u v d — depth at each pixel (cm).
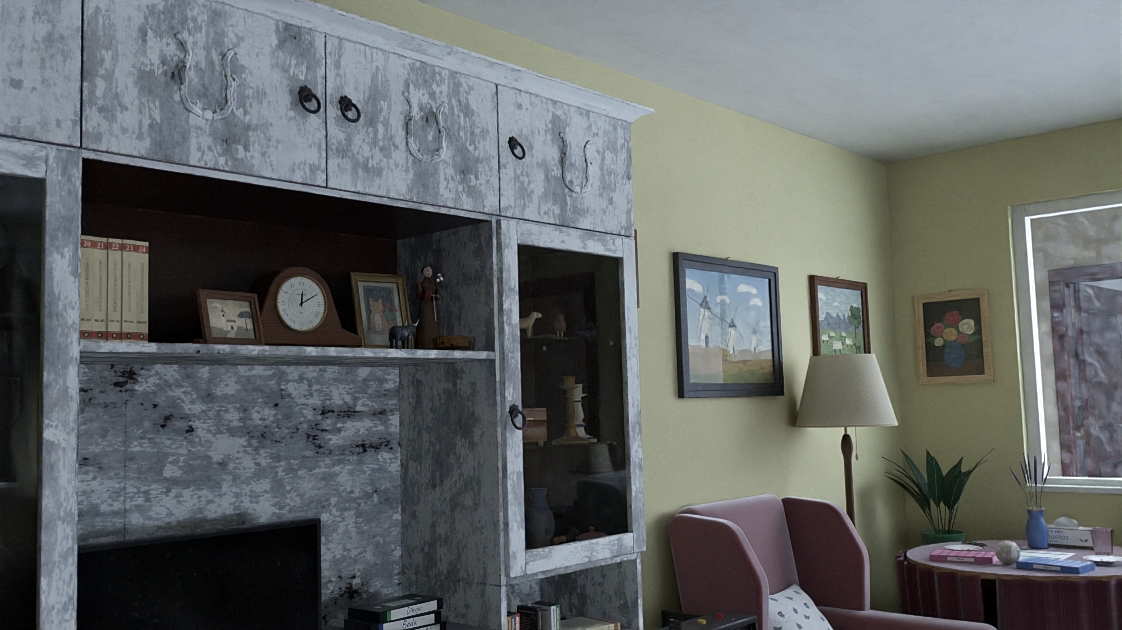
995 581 357.5
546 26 296.8
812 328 418.9
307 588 204.2
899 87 365.7
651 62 330.9
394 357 213.5
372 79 212.3
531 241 243.6
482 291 238.2
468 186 229.9
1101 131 420.8
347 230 244.1
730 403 370.7
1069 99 387.1
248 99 190.4
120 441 204.9
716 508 338.7
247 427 225.8
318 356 201.2
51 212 162.6
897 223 478.7
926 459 449.2
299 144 197.8
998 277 446.3
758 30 305.1
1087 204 427.4
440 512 244.8
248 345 188.5
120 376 206.0
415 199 218.2
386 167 213.1
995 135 437.9
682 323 348.7
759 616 302.6
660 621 330.6
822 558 361.0
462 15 286.6
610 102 264.8
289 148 196.1
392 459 254.2
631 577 266.8
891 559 454.8
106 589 175.3
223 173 187.5
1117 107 400.1
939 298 461.9
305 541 204.8
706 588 315.1
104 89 170.6
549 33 302.4
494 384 234.1
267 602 197.5
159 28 178.6
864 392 377.5
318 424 239.3
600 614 273.3
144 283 182.8
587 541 249.5
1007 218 444.8
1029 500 433.5
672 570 337.4
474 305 239.9
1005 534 439.5
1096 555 359.9
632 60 328.4
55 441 160.2
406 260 257.8
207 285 221.5
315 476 237.5
